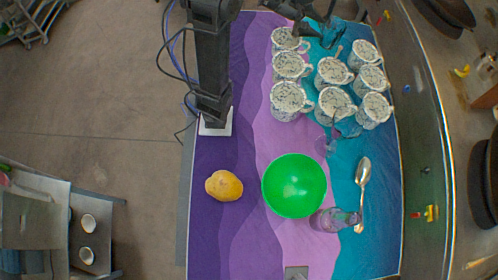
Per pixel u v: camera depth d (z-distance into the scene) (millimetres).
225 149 660
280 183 613
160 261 1294
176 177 1459
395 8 924
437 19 817
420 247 714
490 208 470
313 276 550
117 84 1676
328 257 565
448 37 851
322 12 1886
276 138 668
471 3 858
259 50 760
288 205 588
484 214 519
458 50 828
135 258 1294
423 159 798
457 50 827
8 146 1531
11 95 1719
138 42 1801
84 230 1115
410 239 800
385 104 622
